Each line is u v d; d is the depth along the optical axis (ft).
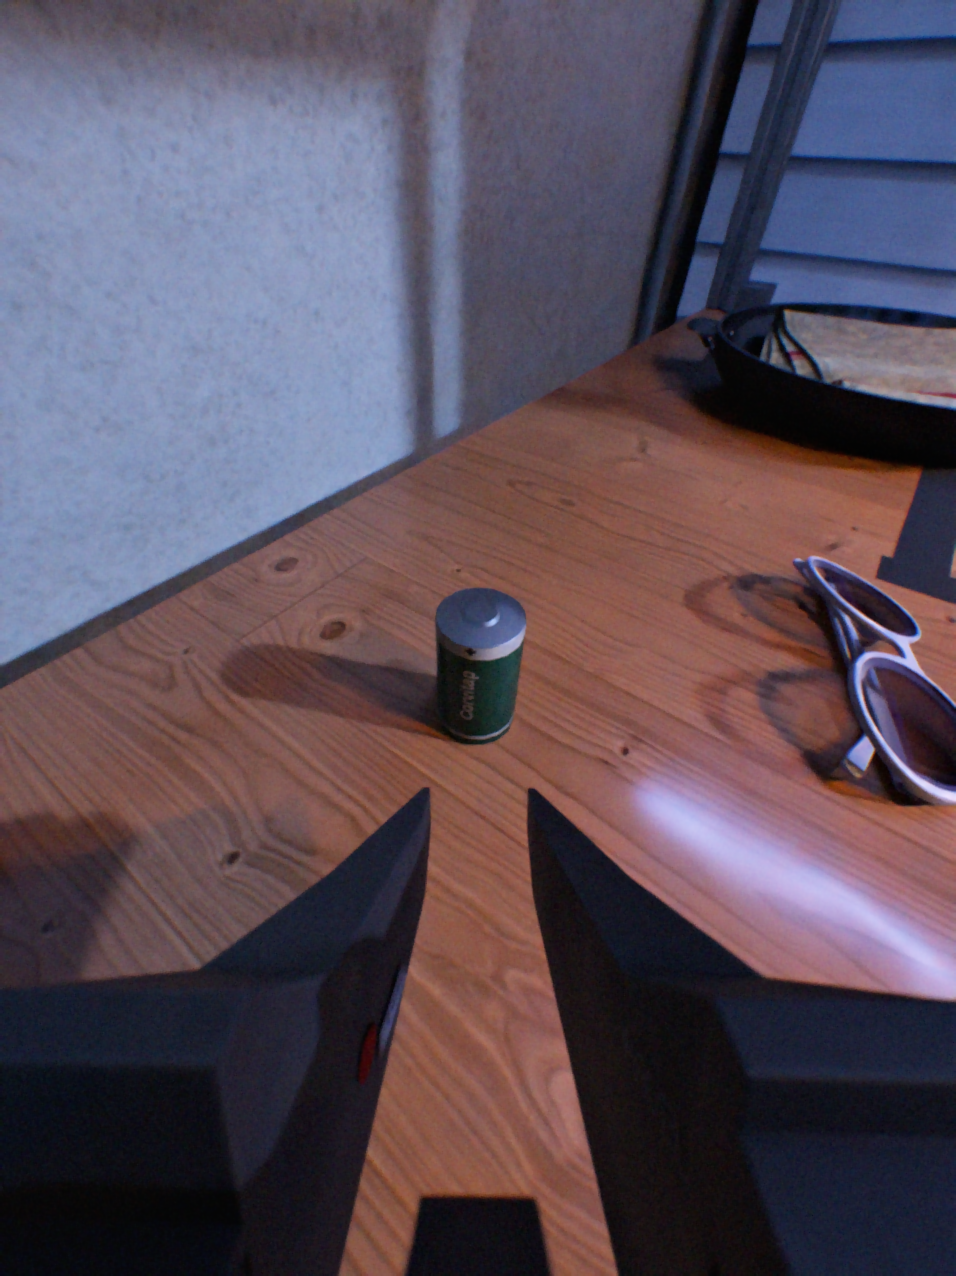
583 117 1.873
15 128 0.816
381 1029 0.268
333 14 1.101
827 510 1.221
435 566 1.032
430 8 1.261
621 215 2.361
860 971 0.550
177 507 1.275
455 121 1.450
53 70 0.823
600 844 0.639
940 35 2.034
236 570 1.007
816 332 1.797
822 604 0.976
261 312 1.239
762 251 2.693
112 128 0.903
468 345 1.891
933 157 2.198
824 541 1.128
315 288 1.323
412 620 0.918
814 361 1.591
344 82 1.174
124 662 0.832
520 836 0.644
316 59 1.110
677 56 2.187
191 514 1.311
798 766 0.725
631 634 0.906
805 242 2.563
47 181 0.867
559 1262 0.405
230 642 0.869
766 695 0.815
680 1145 0.167
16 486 1.004
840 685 0.834
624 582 1.010
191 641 0.869
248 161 1.087
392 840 0.311
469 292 1.779
